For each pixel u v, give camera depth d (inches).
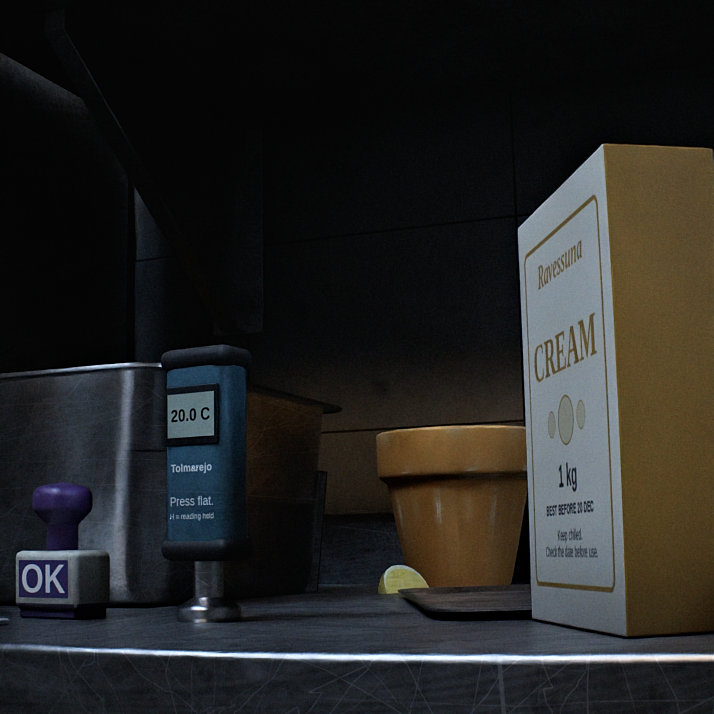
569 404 20.33
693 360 18.26
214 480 24.46
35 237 47.12
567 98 48.12
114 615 27.06
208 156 49.42
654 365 18.16
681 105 46.42
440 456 39.39
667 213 18.54
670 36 43.46
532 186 48.20
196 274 48.70
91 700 18.19
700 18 41.86
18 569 26.15
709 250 18.55
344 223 50.93
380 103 50.11
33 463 31.69
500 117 49.04
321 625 22.95
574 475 20.04
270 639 19.56
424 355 48.94
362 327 50.05
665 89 46.73
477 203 48.94
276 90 48.36
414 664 16.46
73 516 26.17
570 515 20.25
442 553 39.81
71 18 40.39
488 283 48.36
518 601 28.83
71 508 26.01
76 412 31.27
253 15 41.27
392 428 49.04
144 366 30.21
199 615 24.11
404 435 40.10
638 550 17.72
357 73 46.79
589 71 46.87
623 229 18.40
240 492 24.73
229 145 51.31
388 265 49.98
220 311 50.27
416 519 40.22
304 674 17.01
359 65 45.99
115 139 43.61
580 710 15.58
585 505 19.46
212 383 24.72
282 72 46.49
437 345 48.80
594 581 18.97
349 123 51.43
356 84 47.94
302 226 51.61
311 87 48.14
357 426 49.59
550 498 21.41
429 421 48.52
